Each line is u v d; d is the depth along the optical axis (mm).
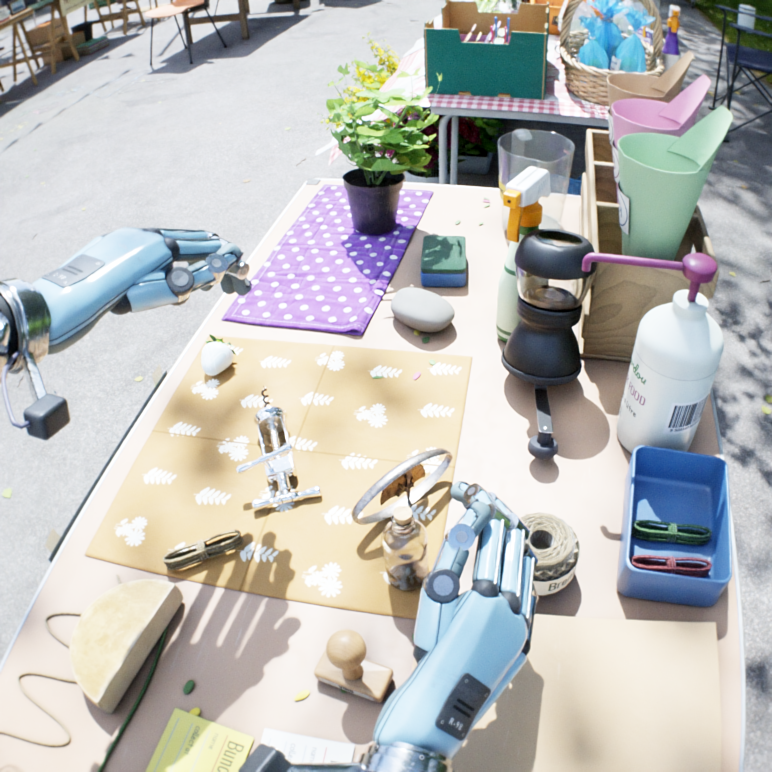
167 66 4585
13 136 3746
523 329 745
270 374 815
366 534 633
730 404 1708
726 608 548
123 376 1871
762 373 1797
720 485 621
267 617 565
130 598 544
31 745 443
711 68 4239
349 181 1049
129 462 709
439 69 1554
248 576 597
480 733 465
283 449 661
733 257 2274
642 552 600
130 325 2062
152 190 2839
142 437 738
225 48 4848
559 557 545
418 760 352
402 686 387
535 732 463
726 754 438
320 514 653
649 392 633
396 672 524
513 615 416
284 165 2951
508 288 790
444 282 939
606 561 600
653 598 555
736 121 3386
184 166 3022
